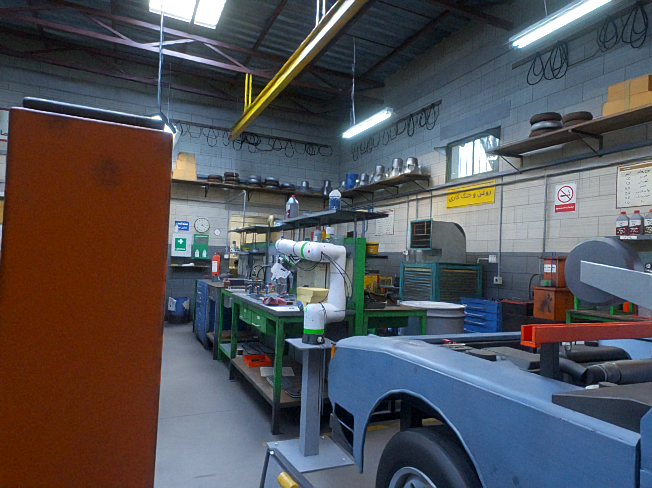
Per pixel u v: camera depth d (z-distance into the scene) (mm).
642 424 789
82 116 184
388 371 1505
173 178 7683
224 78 8048
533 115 5009
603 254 552
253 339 5432
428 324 3994
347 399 1765
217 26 6405
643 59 3990
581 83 4507
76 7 5932
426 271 5313
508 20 5429
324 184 9111
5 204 170
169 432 3065
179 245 8008
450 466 1250
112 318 184
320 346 2662
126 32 6764
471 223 5804
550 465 935
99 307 182
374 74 7877
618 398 837
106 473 182
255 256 5934
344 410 1784
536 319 4046
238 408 3585
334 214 3678
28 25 6747
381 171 7428
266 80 8317
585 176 4407
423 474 1341
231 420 3322
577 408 907
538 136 4403
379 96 8157
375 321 3728
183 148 8191
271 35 6663
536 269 4862
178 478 2451
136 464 187
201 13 6222
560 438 917
